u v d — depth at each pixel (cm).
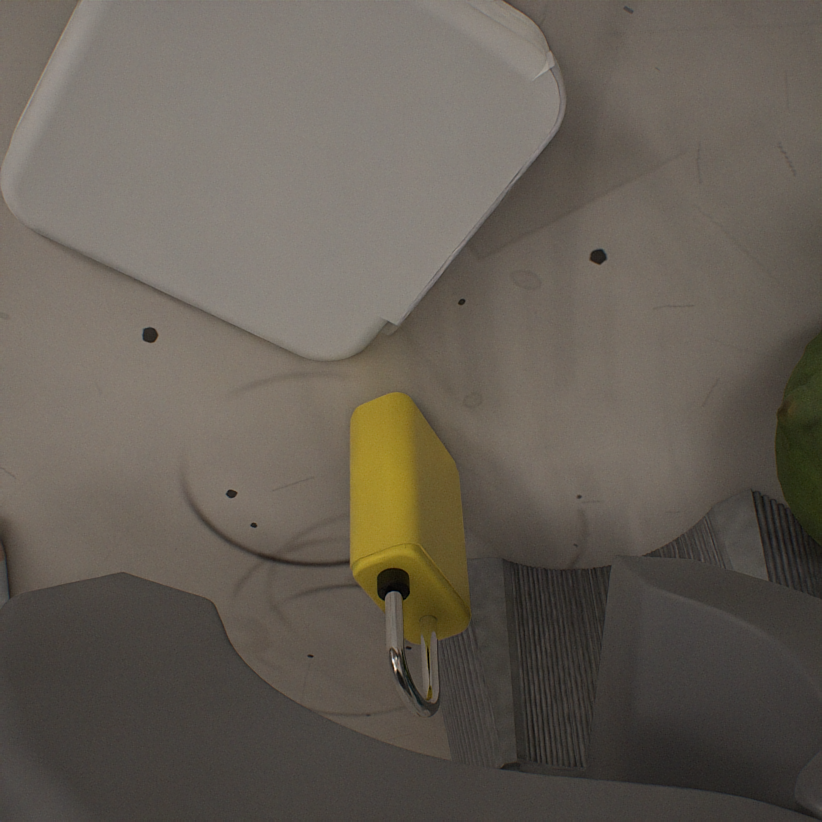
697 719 13.6
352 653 32.5
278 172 20.6
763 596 14.1
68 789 8.7
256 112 19.8
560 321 25.1
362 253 21.7
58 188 20.6
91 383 25.8
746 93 21.6
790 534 28.6
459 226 21.4
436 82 19.5
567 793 9.0
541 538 29.6
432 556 23.5
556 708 27.4
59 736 9.5
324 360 23.5
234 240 21.5
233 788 8.8
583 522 29.2
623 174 22.7
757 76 21.4
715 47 21.0
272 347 25.3
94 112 19.6
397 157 20.4
